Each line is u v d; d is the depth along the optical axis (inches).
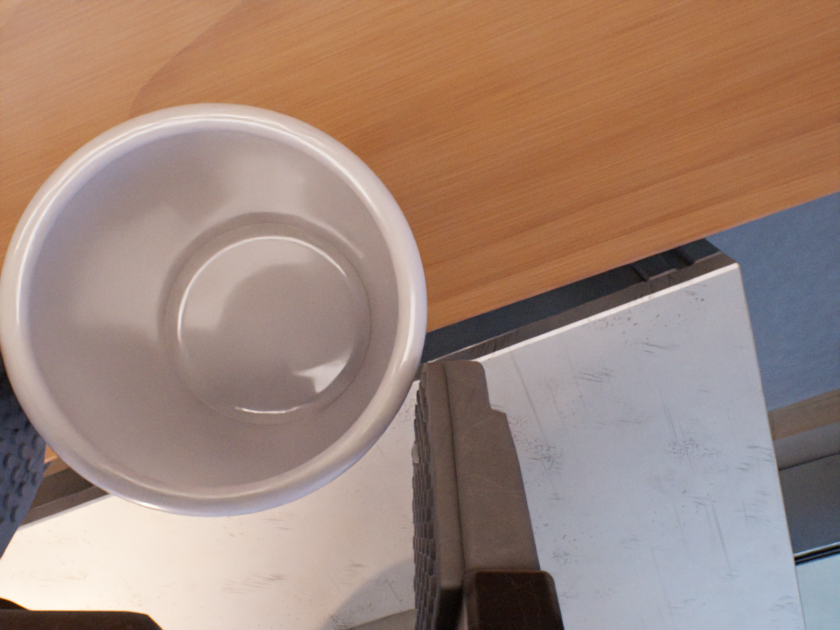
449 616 3.19
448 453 3.66
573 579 15.46
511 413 13.09
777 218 53.20
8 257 4.38
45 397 4.37
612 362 12.61
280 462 5.15
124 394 5.77
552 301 13.42
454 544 3.18
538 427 13.29
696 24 9.86
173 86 9.98
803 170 11.00
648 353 12.55
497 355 12.43
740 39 9.99
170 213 6.29
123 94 10.01
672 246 11.59
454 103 10.27
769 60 10.15
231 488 4.52
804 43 10.05
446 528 3.25
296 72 9.96
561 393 12.91
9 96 9.96
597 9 9.71
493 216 11.17
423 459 4.07
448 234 11.29
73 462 4.36
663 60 10.09
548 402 13.00
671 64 10.12
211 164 5.48
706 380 12.90
